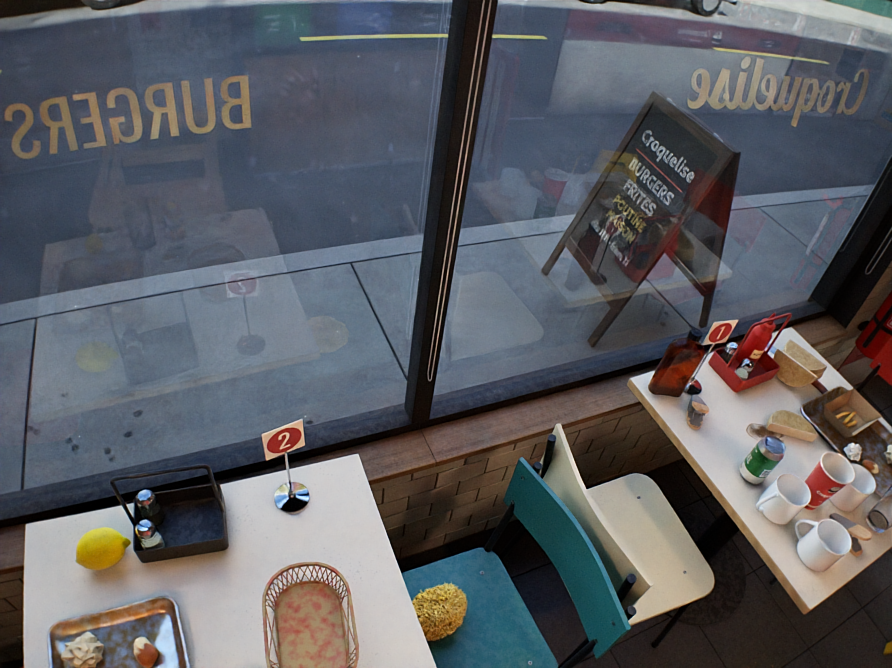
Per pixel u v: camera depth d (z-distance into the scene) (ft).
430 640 4.122
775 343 5.615
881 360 5.950
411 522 5.569
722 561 6.384
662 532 4.993
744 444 4.606
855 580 6.360
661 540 4.934
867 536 3.817
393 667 3.114
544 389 5.421
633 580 3.451
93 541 3.148
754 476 4.232
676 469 7.374
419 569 4.522
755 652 5.660
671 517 5.115
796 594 3.674
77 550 3.133
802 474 4.435
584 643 4.420
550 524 3.945
